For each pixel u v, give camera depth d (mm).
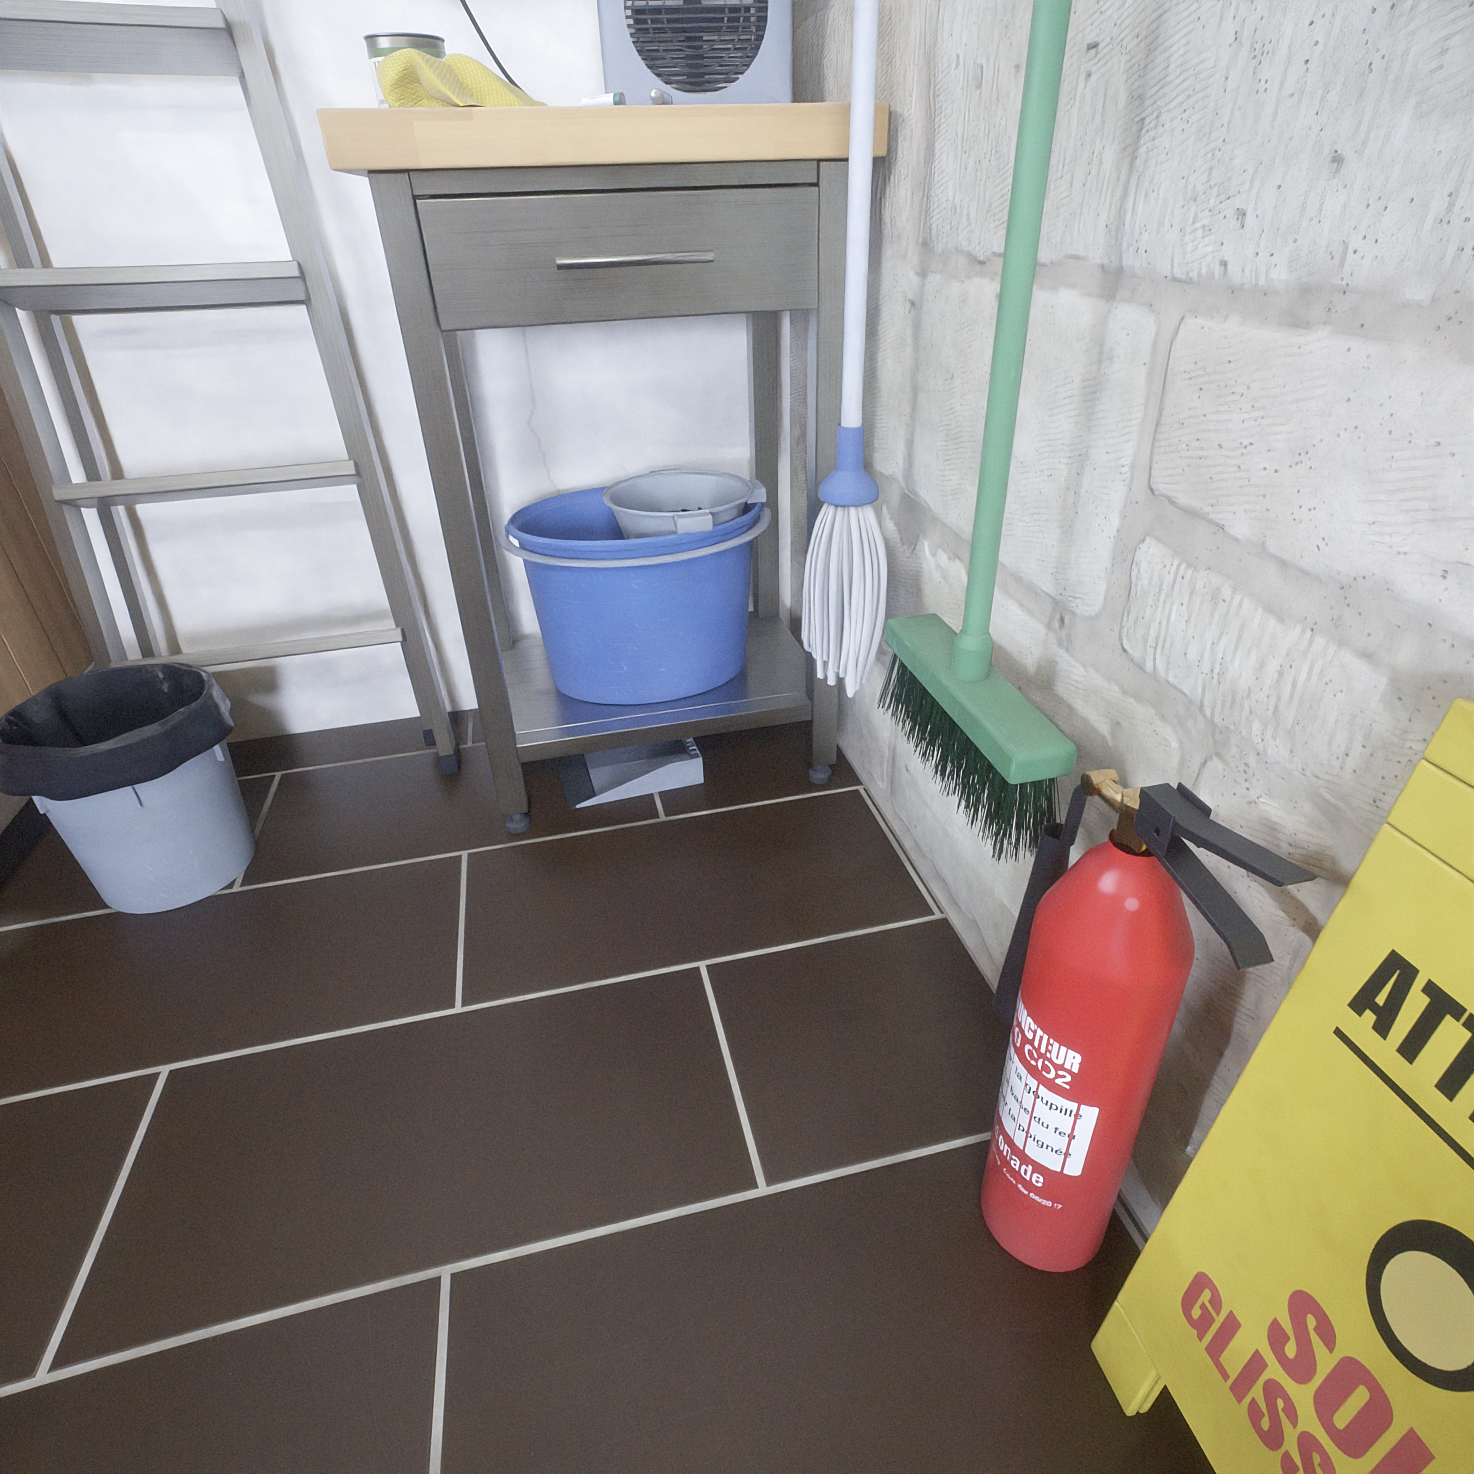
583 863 1265
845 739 1495
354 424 1227
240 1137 907
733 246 989
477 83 933
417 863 1276
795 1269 779
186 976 1100
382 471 1418
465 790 1431
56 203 1165
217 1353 739
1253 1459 563
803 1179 851
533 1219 824
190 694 1230
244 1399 711
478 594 1133
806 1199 833
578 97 1234
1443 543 445
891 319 1059
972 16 790
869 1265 780
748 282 1011
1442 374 436
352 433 1230
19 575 1368
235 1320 761
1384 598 482
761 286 1016
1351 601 504
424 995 1063
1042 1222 731
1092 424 708
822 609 1072
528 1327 746
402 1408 700
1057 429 757
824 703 1339
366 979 1087
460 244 928
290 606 1490
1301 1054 517
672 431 1493
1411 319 447
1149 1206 801
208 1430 695
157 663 1243
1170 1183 760
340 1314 760
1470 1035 427
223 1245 814
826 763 1397
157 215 1193
